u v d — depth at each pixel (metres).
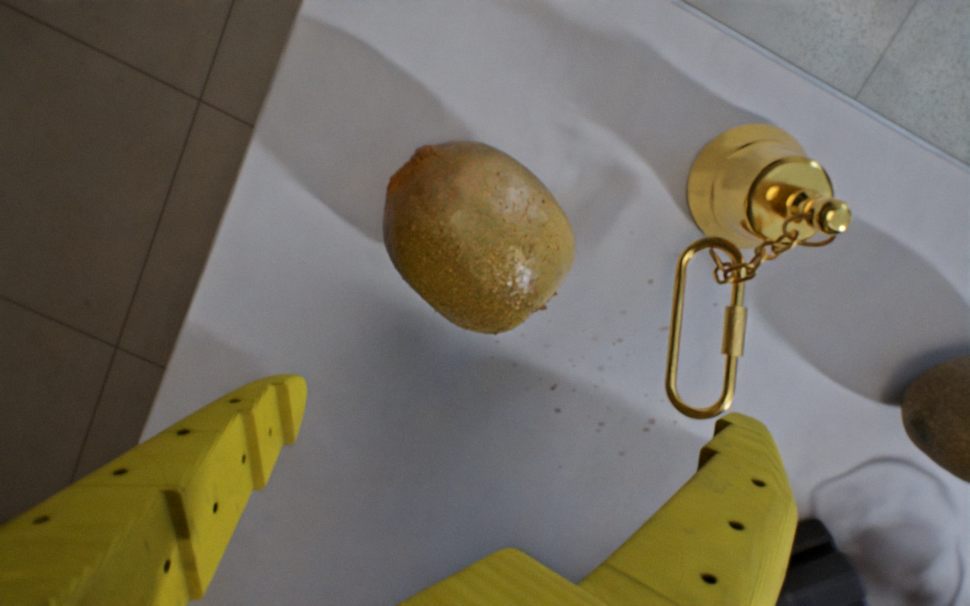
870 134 0.196
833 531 0.239
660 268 0.209
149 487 0.076
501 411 0.225
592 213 0.204
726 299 0.212
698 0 1.006
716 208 0.189
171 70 1.040
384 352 0.218
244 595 0.249
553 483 0.233
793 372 0.220
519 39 0.188
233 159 1.082
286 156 0.199
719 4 1.007
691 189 0.197
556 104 0.194
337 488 0.234
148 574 0.072
